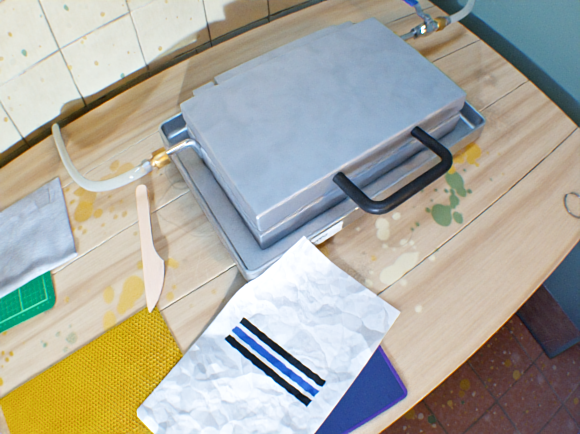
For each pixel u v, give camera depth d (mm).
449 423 1192
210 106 612
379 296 565
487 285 563
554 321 1163
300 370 517
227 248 571
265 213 520
